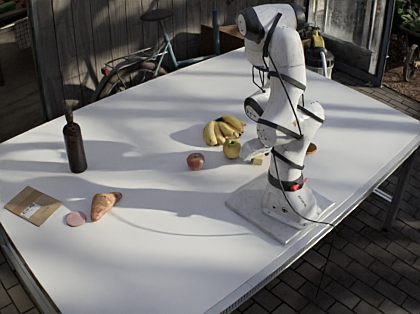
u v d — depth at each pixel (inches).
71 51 114.15
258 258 55.08
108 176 68.07
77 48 115.14
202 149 74.28
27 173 68.23
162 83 94.06
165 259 54.74
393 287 85.76
